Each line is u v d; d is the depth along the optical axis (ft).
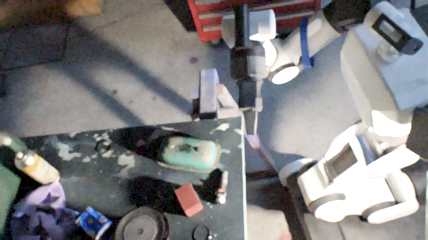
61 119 8.497
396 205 5.815
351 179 4.398
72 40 9.758
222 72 8.415
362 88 3.066
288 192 6.773
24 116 8.725
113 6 10.169
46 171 4.328
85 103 8.618
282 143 7.280
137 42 9.336
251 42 3.020
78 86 8.917
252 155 7.257
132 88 8.614
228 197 4.055
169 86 8.465
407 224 5.649
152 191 4.241
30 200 4.274
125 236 3.682
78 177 4.495
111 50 9.343
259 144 6.039
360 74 3.097
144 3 10.025
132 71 8.878
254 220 6.622
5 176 4.214
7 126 8.660
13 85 9.294
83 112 8.495
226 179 4.125
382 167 3.991
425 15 3.075
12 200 4.297
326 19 3.554
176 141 4.333
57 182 4.456
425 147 2.654
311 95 7.721
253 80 3.036
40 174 4.272
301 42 3.712
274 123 7.532
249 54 3.010
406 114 2.883
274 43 3.846
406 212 5.382
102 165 4.523
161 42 9.201
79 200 4.338
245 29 2.952
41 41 9.912
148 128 4.683
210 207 4.032
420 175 5.368
